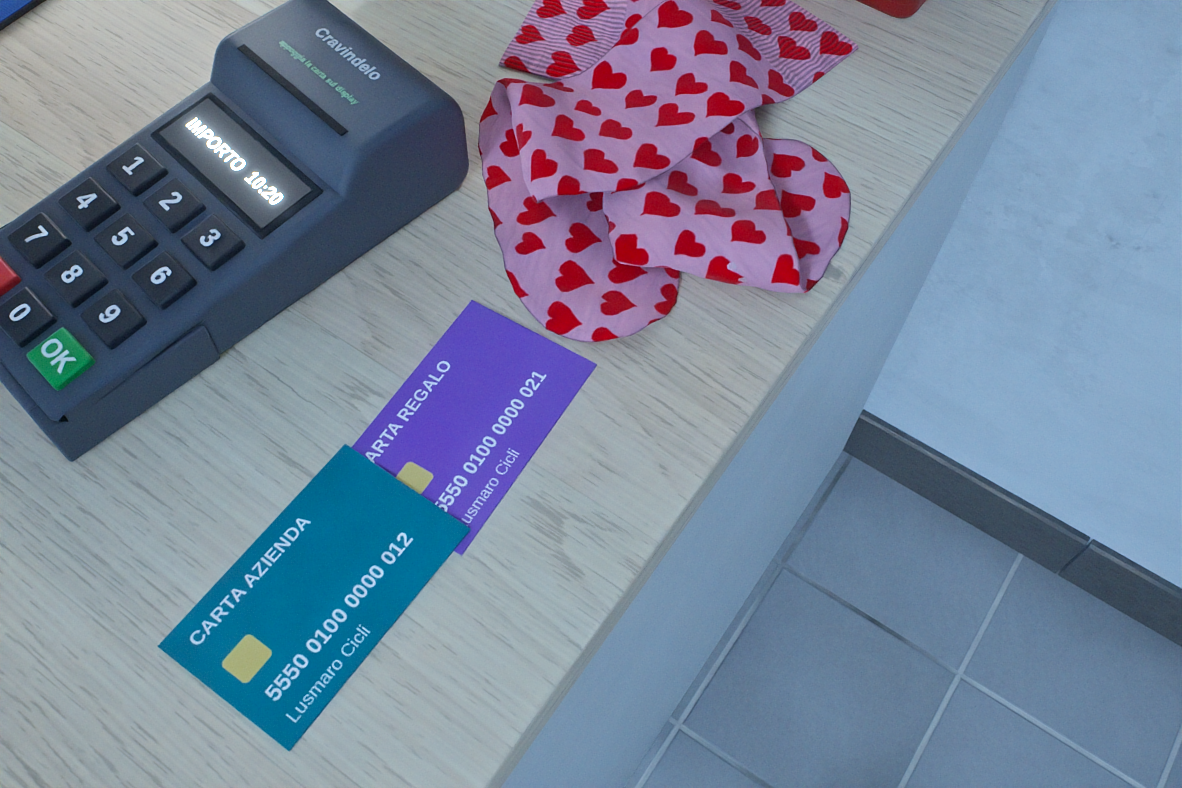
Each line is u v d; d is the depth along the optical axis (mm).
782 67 456
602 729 572
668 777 1018
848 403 866
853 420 1038
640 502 352
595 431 366
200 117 385
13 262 362
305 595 331
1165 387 873
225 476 353
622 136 420
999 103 646
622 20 466
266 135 381
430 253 403
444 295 393
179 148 379
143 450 357
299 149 374
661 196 404
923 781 1023
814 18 475
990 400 1012
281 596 331
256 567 335
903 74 461
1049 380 946
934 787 1020
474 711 315
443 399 369
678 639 674
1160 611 1076
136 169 374
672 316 391
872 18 479
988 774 1028
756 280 388
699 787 1014
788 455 663
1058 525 1078
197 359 365
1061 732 1050
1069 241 824
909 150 438
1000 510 1113
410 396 370
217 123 383
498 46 463
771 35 466
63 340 344
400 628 328
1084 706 1064
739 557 744
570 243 404
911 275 746
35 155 423
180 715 313
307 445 360
